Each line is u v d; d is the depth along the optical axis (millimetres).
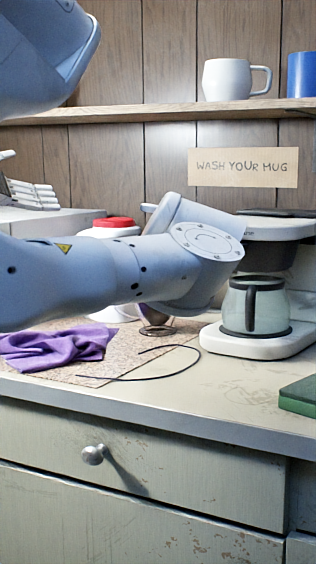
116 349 1057
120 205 1440
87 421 896
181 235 600
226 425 775
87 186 1470
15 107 467
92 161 1450
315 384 827
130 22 1336
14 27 453
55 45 507
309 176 1234
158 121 1355
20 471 978
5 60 447
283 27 1198
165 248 567
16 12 475
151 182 1393
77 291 491
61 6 498
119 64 1368
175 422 808
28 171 1537
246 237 973
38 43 500
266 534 813
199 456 823
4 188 983
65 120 1340
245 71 1095
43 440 943
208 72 1098
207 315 1302
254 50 1232
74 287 489
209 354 1039
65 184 1496
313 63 1027
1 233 429
